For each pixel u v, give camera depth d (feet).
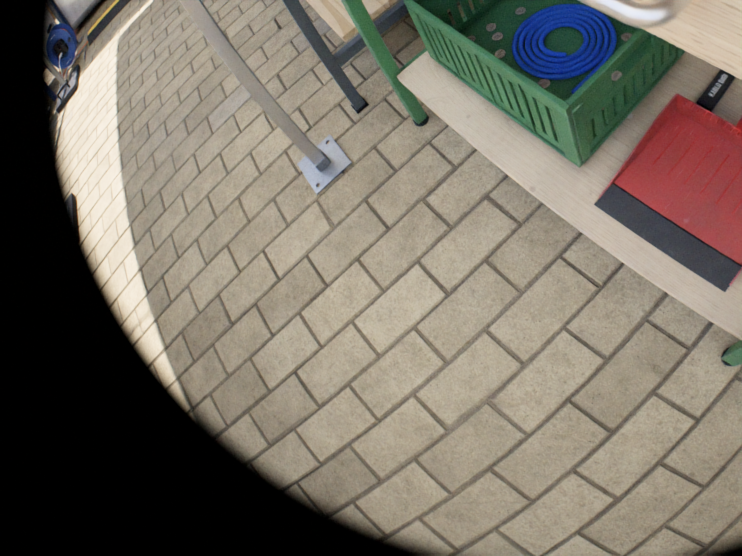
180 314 2.407
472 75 2.745
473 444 1.922
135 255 2.762
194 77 4.361
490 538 1.444
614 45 2.905
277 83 4.056
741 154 2.367
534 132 2.585
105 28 6.032
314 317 2.502
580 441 1.904
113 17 6.181
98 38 5.856
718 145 2.426
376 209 3.060
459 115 2.807
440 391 2.165
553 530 1.485
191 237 2.934
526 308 2.508
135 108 4.191
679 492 1.587
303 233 2.957
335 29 3.455
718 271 1.971
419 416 2.046
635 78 2.514
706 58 0.704
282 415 1.954
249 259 2.809
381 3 3.572
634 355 2.233
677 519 1.456
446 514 1.561
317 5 3.718
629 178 2.376
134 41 5.309
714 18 0.638
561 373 2.211
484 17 3.274
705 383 2.045
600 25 3.040
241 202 3.187
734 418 1.860
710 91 2.635
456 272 2.705
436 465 1.814
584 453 1.848
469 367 2.271
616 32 3.012
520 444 1.926
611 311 2.437
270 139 3.595
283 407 2.000
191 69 4.473
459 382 2.205
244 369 2.165
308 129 3.635
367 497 1.596
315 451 1.795
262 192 3.226
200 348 2.222
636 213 2.240
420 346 2.375
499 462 1.841
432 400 2.123
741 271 1.959
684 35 0.707
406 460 1.829
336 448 1.836
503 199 3.027
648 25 0.567
